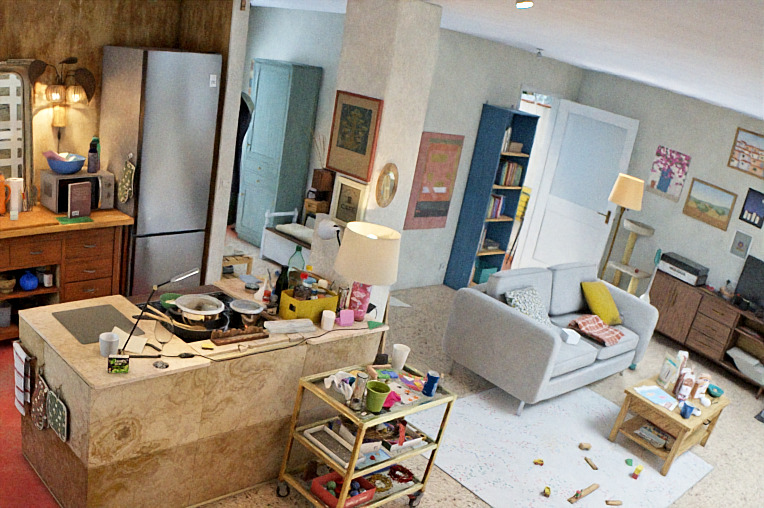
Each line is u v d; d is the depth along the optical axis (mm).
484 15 3017
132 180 4649
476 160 6019
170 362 3022
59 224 4573
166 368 2974
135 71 4319
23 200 4732
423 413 4474
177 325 3256
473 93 5635
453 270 6631
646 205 6086
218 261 5320
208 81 4437
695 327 5611
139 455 3164
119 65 4471
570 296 5015
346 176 3571
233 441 3426
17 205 4751
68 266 4787
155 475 3284
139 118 4431
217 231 5166
